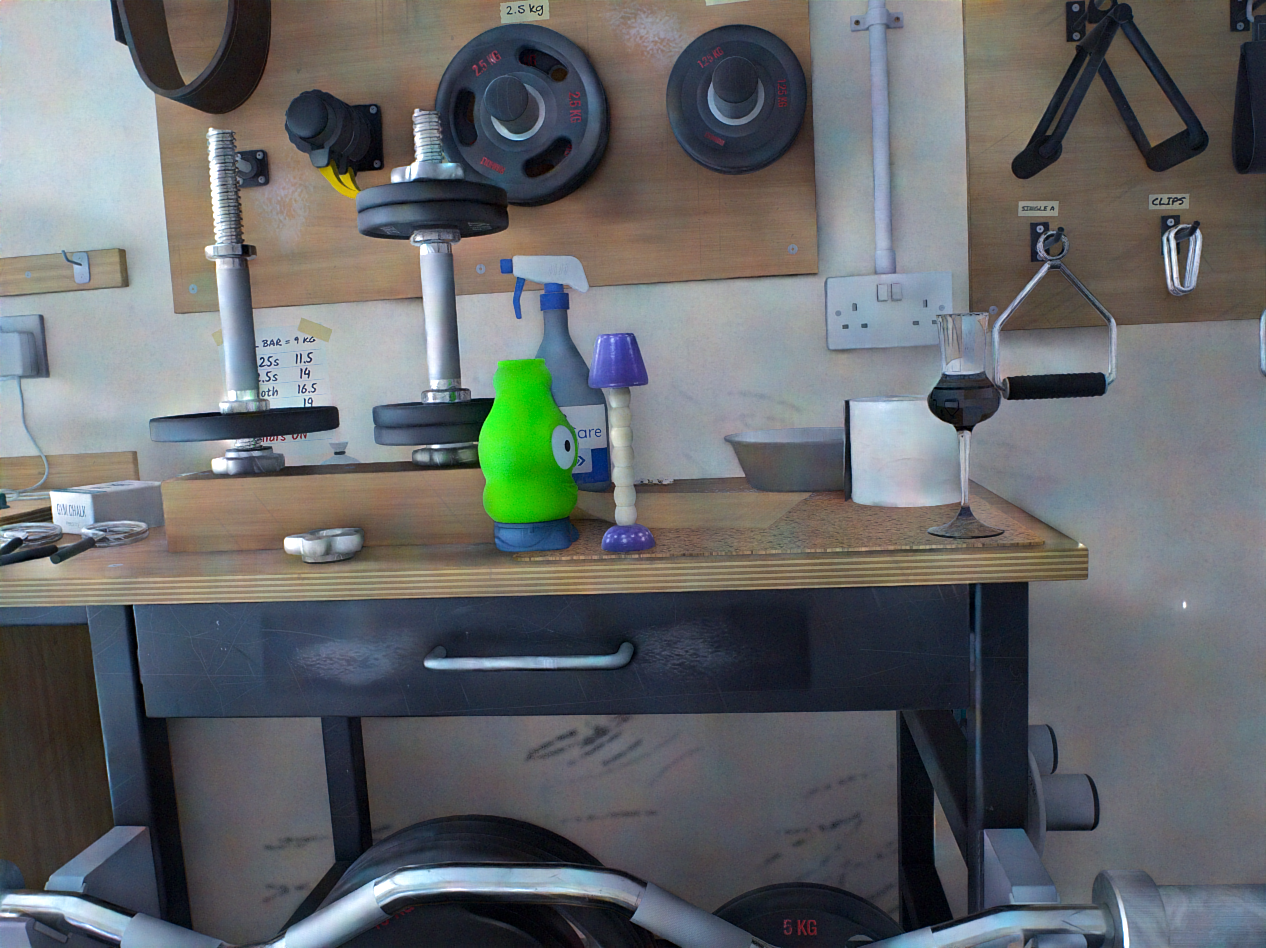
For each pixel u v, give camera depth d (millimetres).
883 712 1324
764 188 1241
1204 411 1235
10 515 1097
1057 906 673
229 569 823
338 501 895
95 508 1033
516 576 783
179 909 903
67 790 1175
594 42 1240
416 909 1005
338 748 1310
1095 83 1185
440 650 814
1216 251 1193
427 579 791
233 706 850
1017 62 1191
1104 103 1186
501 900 702
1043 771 1016
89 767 1217
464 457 907
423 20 1259
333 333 1340
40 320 1375
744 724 1346
